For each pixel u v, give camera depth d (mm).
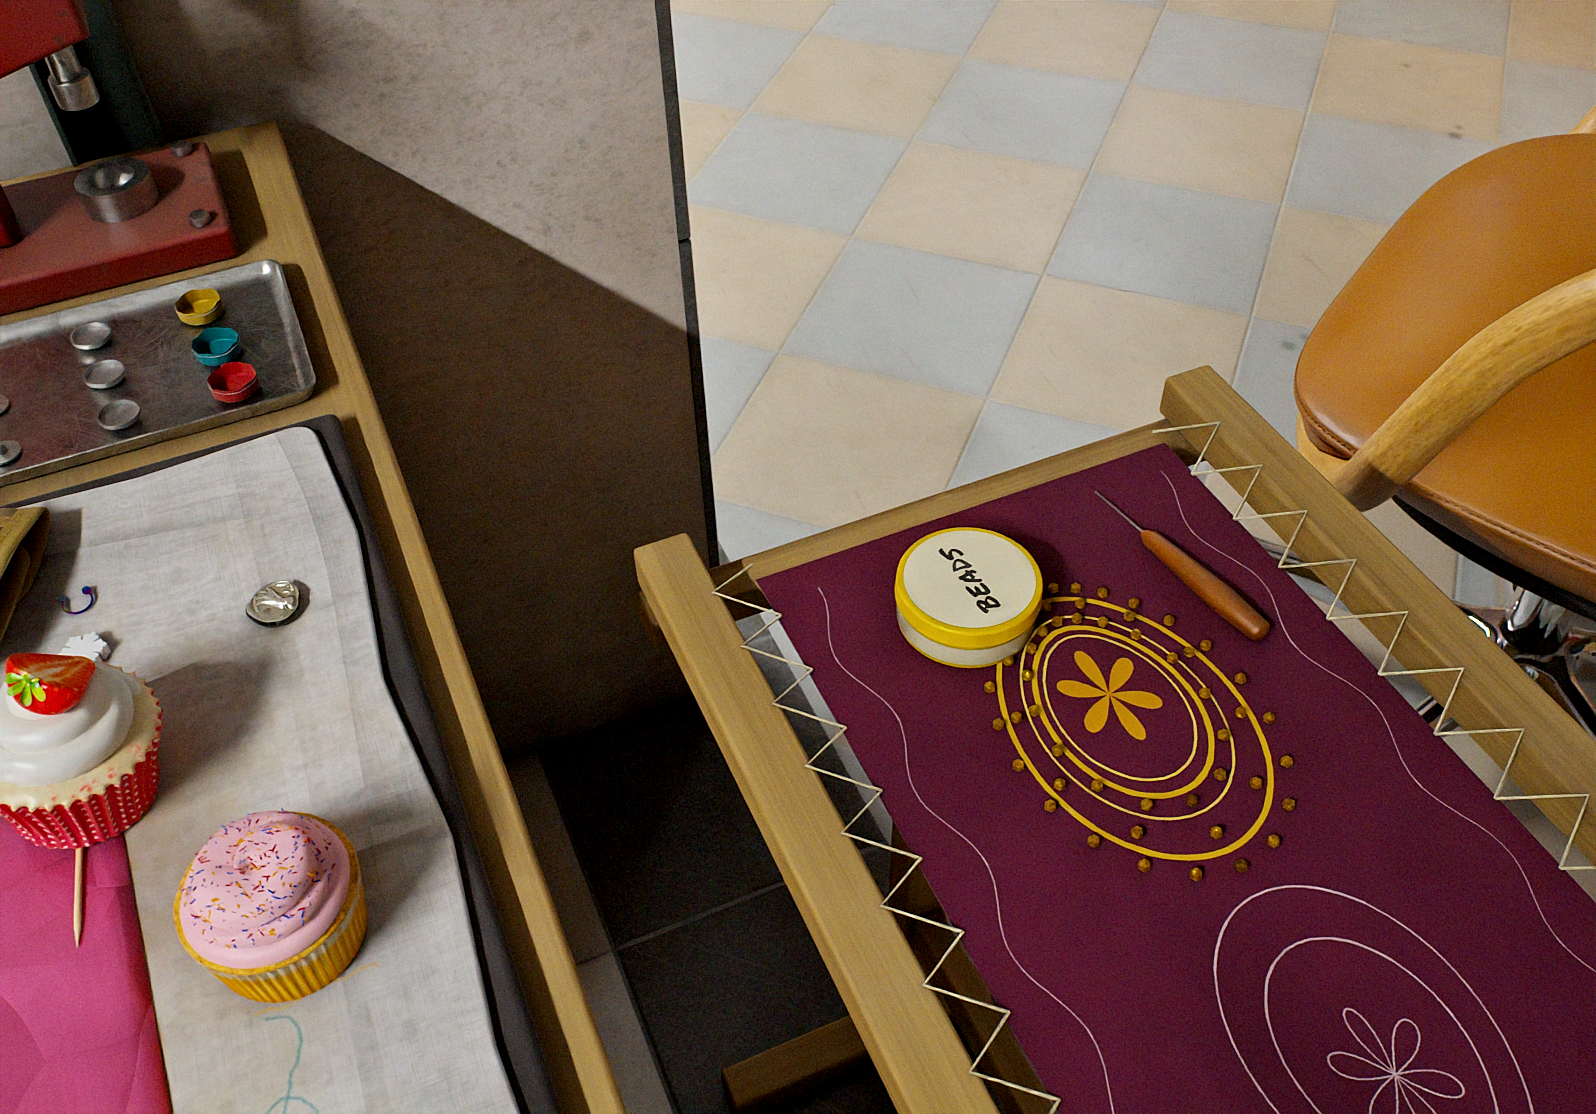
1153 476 807
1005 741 683
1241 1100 560
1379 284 1231
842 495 1810
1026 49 2613
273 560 634
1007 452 1856
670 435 1317
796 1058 1269
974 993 1086
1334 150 2339
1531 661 1402
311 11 931
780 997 1341
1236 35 2624
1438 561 1698
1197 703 694
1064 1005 589
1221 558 761
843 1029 1286
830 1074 1271
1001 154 2364
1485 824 643
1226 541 770
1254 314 2042
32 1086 469
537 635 1430
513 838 548
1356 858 633
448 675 605
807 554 796
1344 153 2332
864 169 2345
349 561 632
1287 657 713
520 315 1159
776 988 1348
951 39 2649
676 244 1174
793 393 1953
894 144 2397
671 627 727
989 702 699
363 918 498
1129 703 696
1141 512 787
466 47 989
